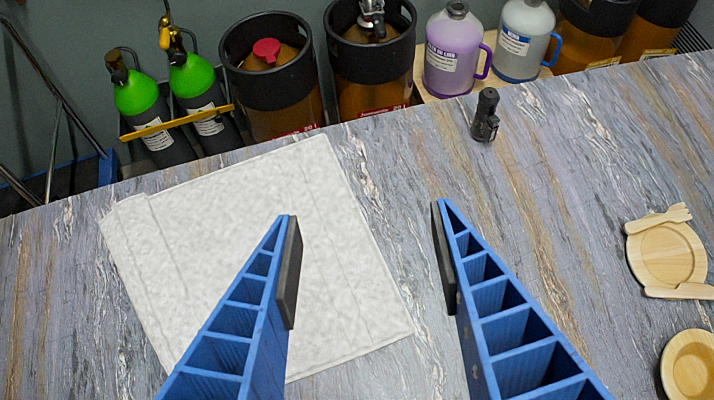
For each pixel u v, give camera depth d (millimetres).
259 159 702
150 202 674
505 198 656
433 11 1481
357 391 538
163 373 554
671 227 607
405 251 624
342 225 642
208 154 1550
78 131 1455
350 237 633
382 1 1155
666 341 540
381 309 582
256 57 1161
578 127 712
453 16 1222
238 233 643
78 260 636
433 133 716
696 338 510
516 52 1348
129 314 594
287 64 1091
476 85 1464
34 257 641
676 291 554
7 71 1149
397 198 663
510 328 90
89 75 1283
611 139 699
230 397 85
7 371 552
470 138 709
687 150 684
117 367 558
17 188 915
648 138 698
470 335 89
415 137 714
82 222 668
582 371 73
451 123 724
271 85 1122
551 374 85
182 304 577
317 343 564
